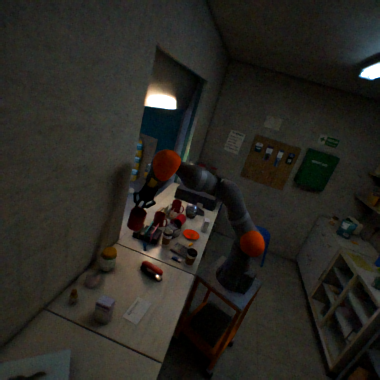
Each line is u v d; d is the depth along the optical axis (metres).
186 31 1.314
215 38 1.937
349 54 1.577
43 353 0.795
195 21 1.388
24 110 0.559
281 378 1.846
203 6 1.426
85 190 0.921
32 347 0.802
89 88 0.742
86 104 0.754
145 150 2.703
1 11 0.444
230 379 1.730
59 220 0.833
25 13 0.485
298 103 2.835
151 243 1.512
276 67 2.590
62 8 0.559
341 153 2.900
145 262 1.272
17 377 0.661
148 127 2.620
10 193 0.603
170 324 1.028
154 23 0.969
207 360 1.809
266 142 3.052
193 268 1.408
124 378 0.796
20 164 0.601
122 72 0.878
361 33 1.242
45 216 0.757
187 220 1.927
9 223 0.633
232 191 1.231
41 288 0.874
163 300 1.134
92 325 0.927
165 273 1.303
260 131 3.038
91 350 0.845
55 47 0.578
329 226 2.900
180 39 1.275
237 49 2.347
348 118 2.764
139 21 0.866
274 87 2.840
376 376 1.720
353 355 1.835
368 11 1.028
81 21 0.624
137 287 1.160
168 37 1.132
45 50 0.556
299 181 2.980
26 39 0.506
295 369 1.949
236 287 1.563
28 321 0.870
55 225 0.822
